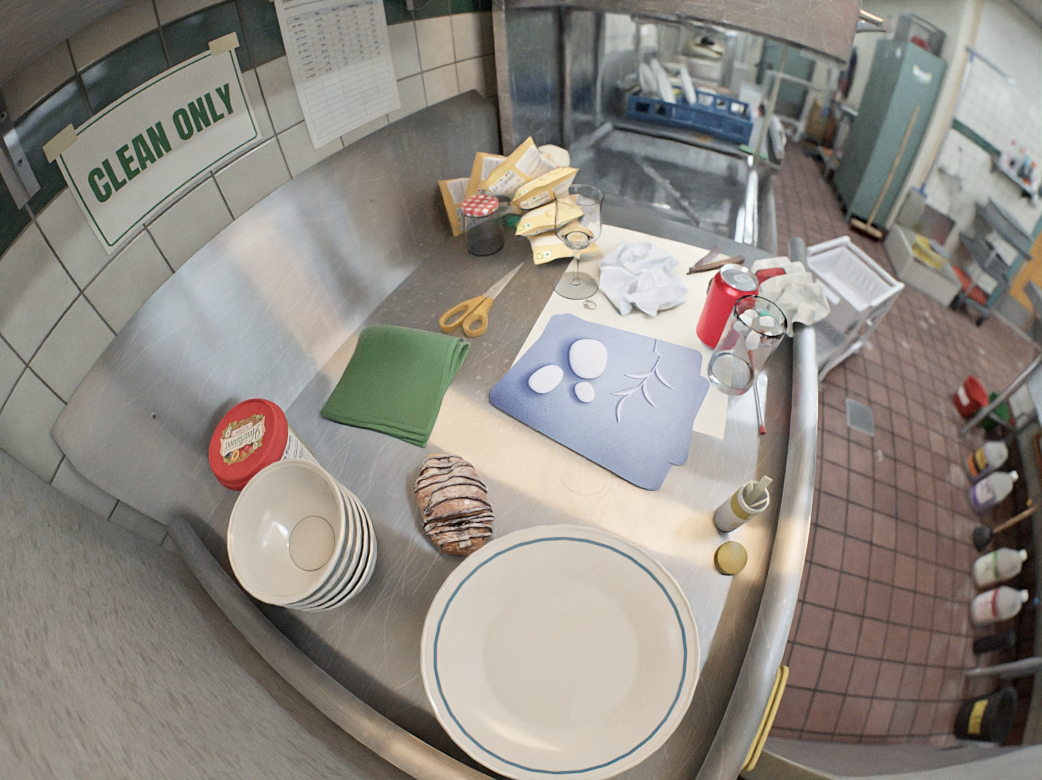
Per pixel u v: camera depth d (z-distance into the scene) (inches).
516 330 22.20
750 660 10.23
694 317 22.71
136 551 10.56
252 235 14.84
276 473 12.17
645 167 42.07
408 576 14.21
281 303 17.43
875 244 95.05
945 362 64.45
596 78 41.32
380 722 9.04
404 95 20.66
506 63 24.03
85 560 6.21
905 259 79.74
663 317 22.69
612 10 25.41
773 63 176.85
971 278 76.69
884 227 93.03
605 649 10.52
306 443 17.87
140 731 2.94
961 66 36.85
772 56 173.02
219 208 13.08
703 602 13.36
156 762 2.52
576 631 10.92
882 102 68.63
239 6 7.65
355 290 22.53
